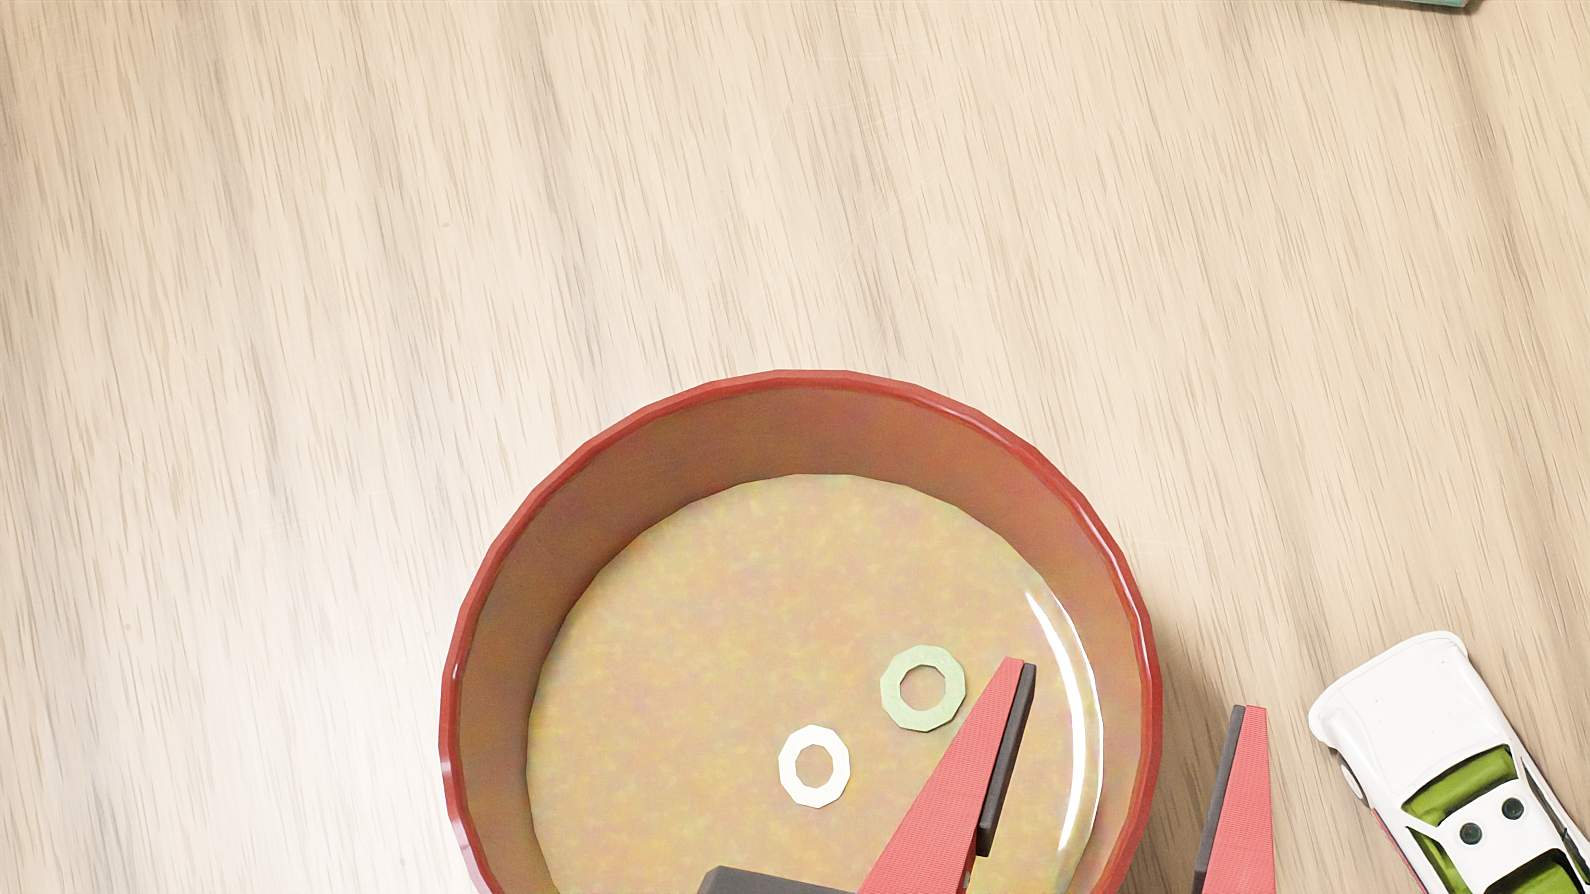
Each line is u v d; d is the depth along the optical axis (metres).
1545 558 0.708
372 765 0.700
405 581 0.709
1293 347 0.719
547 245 0.725
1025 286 0.722
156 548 0.711
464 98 0.733
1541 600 0.706
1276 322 0.720
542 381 0.718
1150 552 0.709
